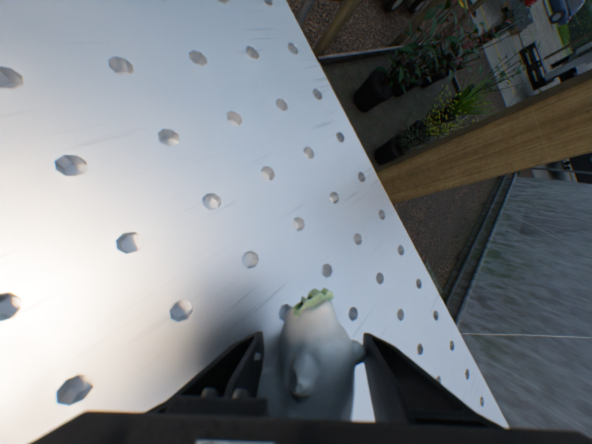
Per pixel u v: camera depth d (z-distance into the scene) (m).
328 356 0.085
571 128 0.203
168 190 0.132
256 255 0.157
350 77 1.477
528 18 5.147
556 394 1.087
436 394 0.075
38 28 0.114
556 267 1.658
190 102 0.149
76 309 0.103
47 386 0.095
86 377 0.109
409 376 0.084
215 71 0.163
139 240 0.130
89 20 0.126
